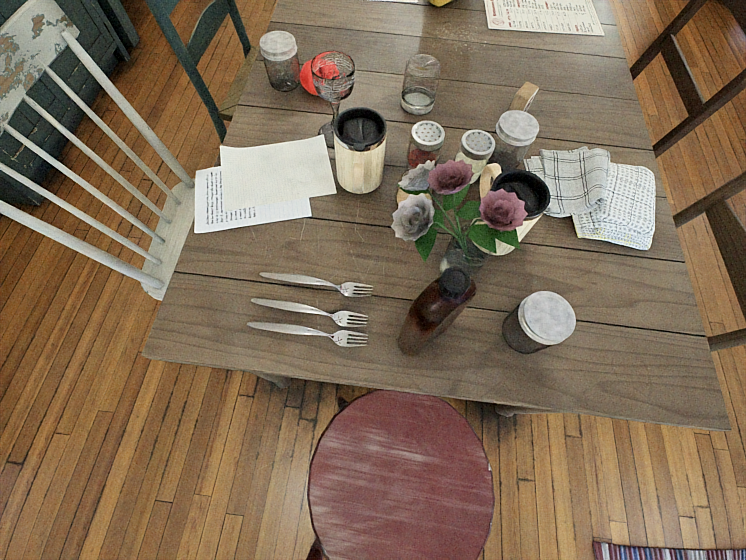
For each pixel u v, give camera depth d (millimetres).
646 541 1083
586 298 597
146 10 2116
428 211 449
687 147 1766
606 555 1058
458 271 374
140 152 1663
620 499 1128
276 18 894
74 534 1056
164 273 926
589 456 1177
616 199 634
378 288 595
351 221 648
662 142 1062
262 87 788
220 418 1198
